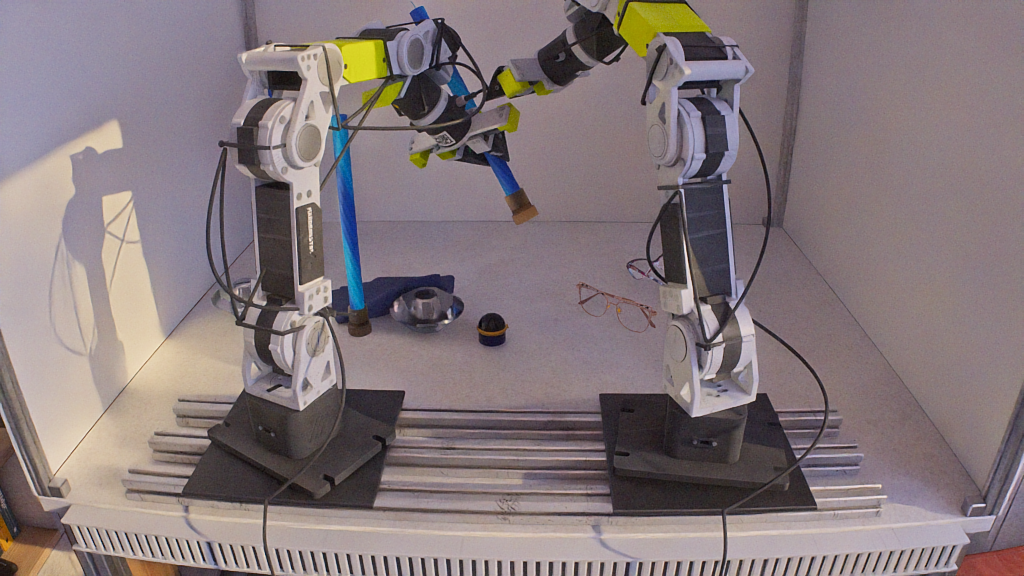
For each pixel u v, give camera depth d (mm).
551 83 871
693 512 686
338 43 712
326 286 734
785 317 1114
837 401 903
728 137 669
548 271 1280
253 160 643
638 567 691
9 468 1135
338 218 1522
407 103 854
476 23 1337
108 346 908
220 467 746
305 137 656
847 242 1136
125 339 953
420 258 1339
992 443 711
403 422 848
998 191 709
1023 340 663
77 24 798
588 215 1495
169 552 718
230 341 1066
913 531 687
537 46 1351
